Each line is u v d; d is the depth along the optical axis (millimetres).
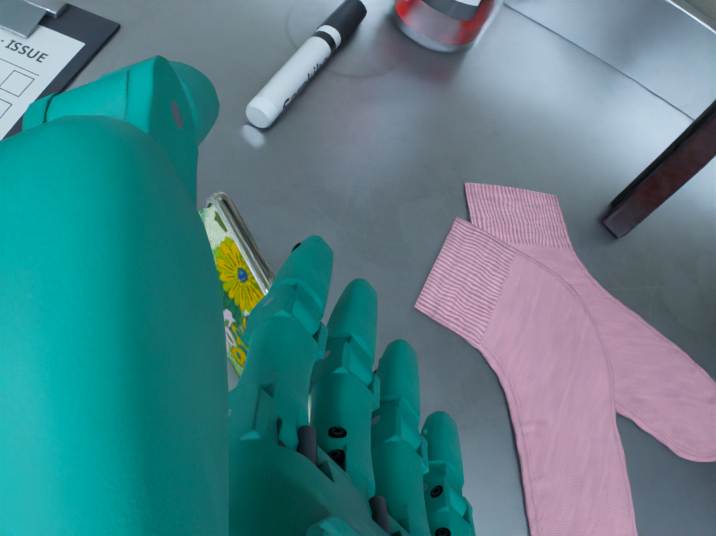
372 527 91
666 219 415
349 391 136
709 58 436
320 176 343
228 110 346
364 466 118
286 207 328
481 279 338
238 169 330
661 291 382
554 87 442
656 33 440
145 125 50
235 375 280
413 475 137
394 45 411
